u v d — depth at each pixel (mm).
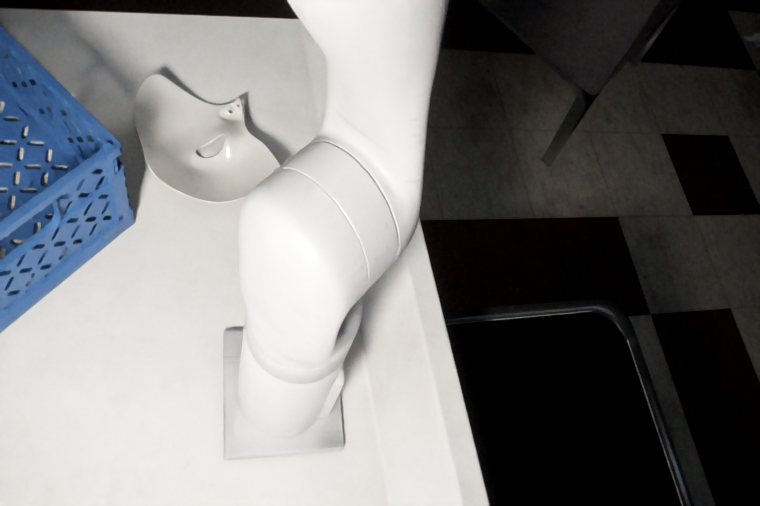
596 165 2140
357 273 389
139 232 708
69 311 651
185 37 843
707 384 1866
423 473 624
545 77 2265
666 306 1954
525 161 2065
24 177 692
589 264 1948
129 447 610
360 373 703
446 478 603
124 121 764
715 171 2281
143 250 700
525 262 1888
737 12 2766
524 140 2104
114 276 679
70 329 643
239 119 806
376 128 374
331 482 644
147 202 726
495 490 1289
